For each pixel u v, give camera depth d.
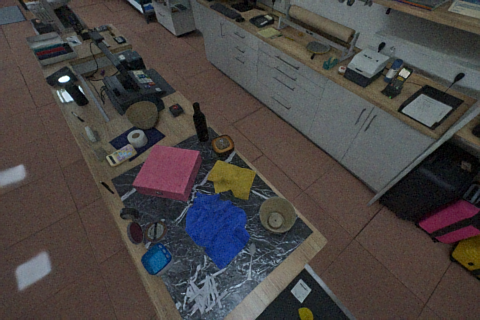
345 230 1.935
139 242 0.929
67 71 1.596
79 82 1.657
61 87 1.617
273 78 2.390
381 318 1.570
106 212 2.010
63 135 2.560
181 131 1.372
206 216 0.992
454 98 1.530
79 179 2.214
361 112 1.710
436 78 1.641
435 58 1.532
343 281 1.700
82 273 1.718
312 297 1.254
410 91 1.667
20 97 2.940
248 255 0.942
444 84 1.624
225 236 0.965
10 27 4.049
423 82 1.700
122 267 1.742
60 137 2.541
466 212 1.527
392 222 1.983
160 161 1.120
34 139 2.518
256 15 2.460
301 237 0.990
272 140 2.550
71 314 1.570
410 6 1.345
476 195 1.577
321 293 1.267
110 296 1.629
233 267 0.914
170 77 3.266
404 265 1.775
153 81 1.648
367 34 1.844
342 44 2.035
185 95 3.020
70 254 1.798
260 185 1.147
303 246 0.970
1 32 3.932
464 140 1.286
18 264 1.759
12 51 3.589
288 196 2.127
